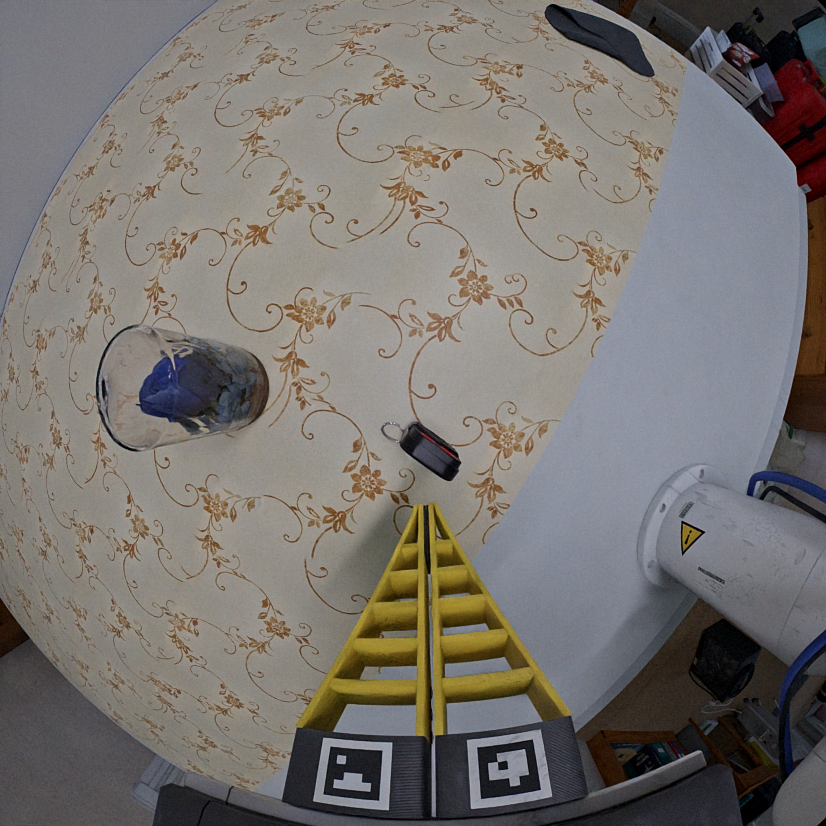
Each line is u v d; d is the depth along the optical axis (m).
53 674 0.456
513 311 0.225
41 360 0.243
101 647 0.267
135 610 0.256
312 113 0.218
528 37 0.201
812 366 0.515
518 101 0.211
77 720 0.393
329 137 0.220
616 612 0.240
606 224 0.217
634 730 1.006
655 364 0.226
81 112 0.192
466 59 0.208
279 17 0.207
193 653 0.256
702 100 0.196
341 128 0.219
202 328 0.234
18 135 0.130
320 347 0.232
